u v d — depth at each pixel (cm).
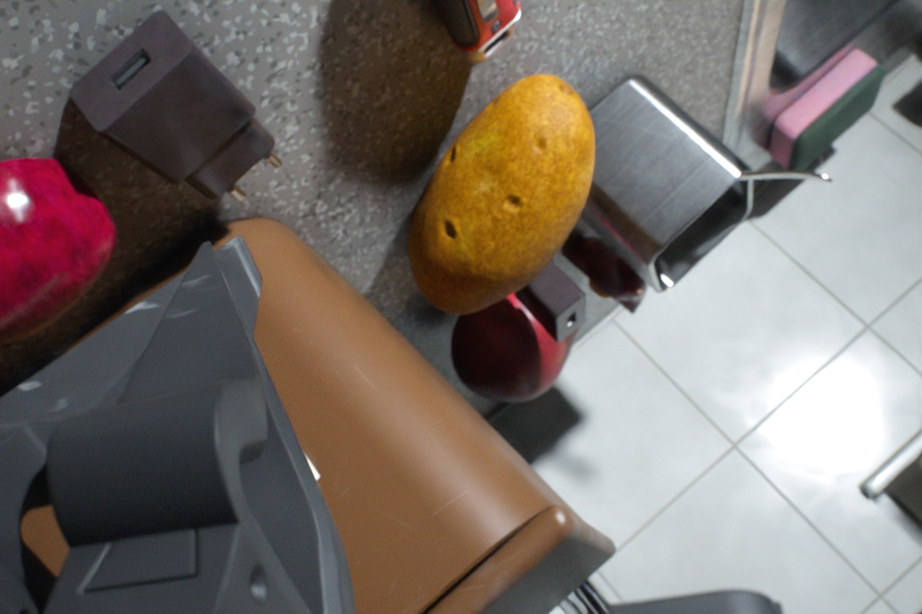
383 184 38.0
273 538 12.6
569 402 73.7
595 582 68.5
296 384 28.6
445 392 29.9
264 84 29.1
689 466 70.2
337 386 28.3
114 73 24.1
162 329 12.6
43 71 23.4
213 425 9.0
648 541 68.8
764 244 75.4
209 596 8.3
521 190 34.8
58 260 24.6
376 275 43.5
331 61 30.4
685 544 68.2
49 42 22.9
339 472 27.1
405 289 46.7
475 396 67.7
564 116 34.2
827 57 64.1
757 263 74.9
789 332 72.4
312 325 29.6
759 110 62.2
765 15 51.0
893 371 69.9
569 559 29.1
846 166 76.4
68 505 9.0
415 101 35.2
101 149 26.6
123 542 9.0
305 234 36.9
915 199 74.3
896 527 66.0
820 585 65.6
